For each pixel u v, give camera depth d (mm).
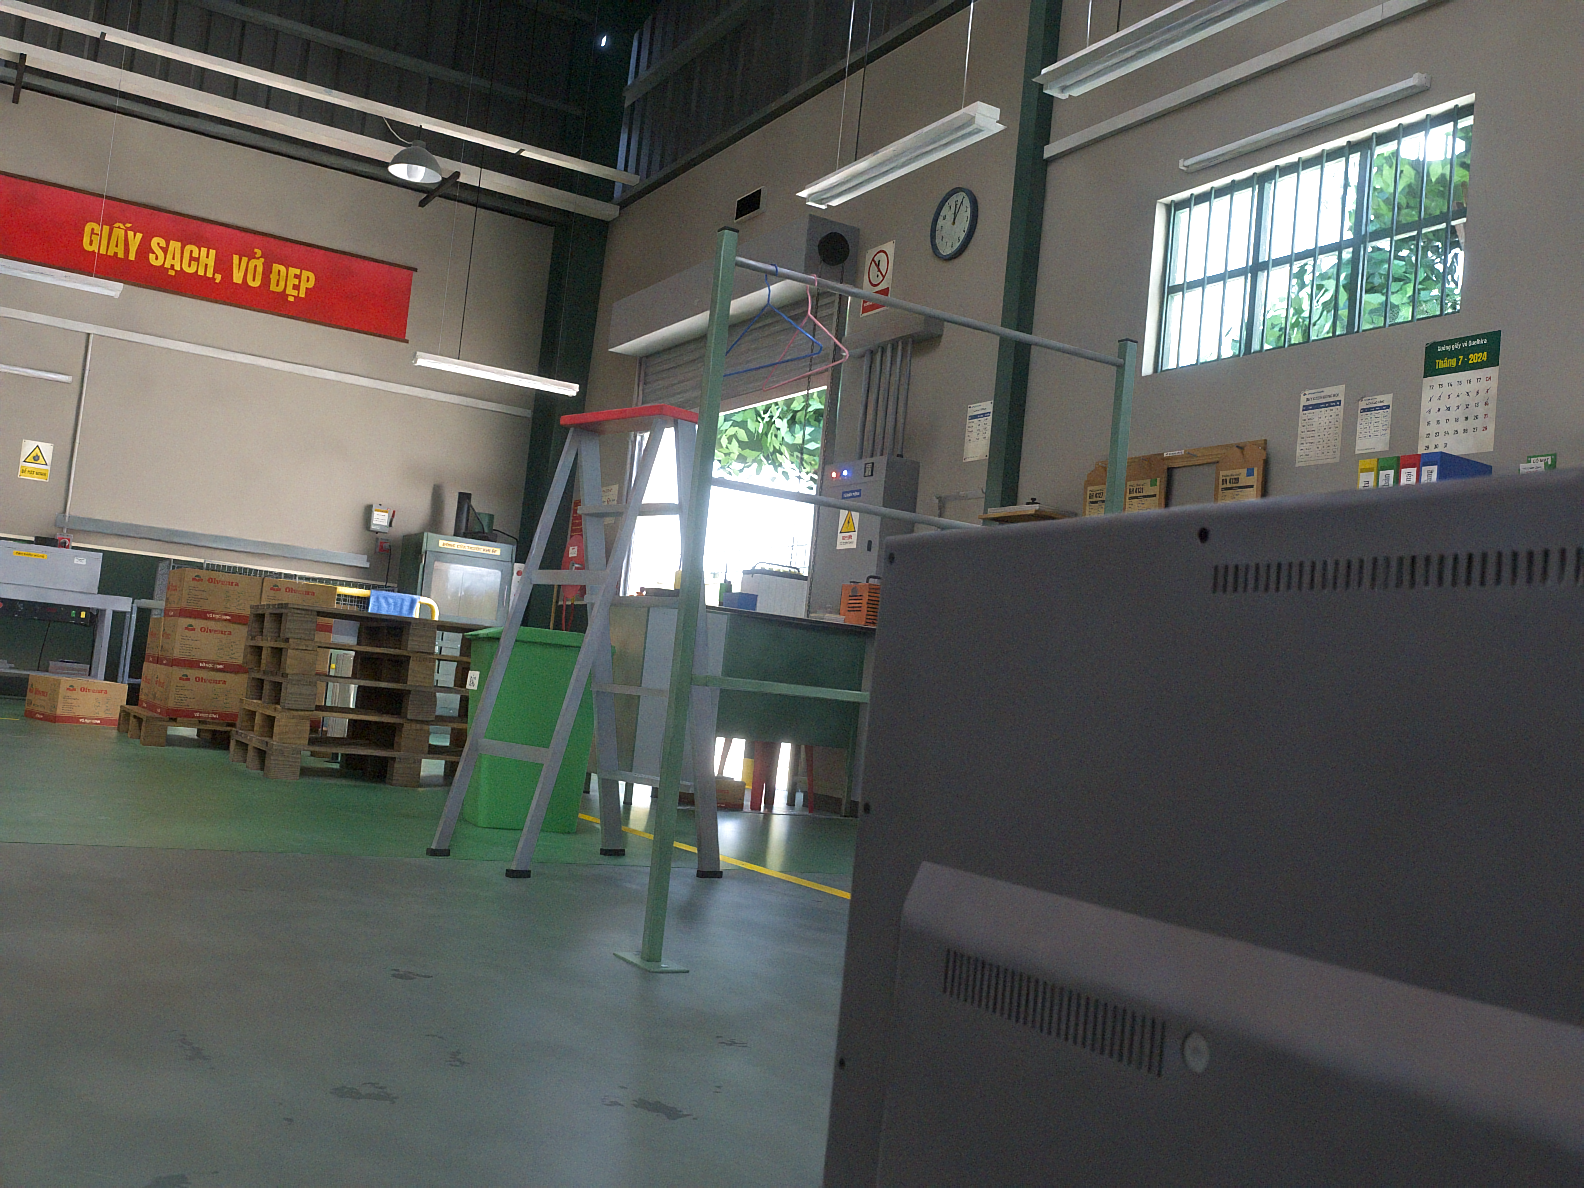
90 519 11179
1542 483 598
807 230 8794
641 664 6490
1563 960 565
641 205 12014
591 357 12553
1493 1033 578
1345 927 656
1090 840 812
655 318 10570
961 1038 847
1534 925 577
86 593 10102
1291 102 6113
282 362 11848
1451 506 634
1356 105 5780
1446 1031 593
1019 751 877
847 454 8789
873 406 8444
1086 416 6977
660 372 11142
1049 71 5046
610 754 4431
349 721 6973
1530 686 591
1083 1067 754
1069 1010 771
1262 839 704
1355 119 5815
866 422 8650
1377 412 5552
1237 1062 665
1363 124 5778
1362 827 654
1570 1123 529
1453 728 620
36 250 11012
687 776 6593
